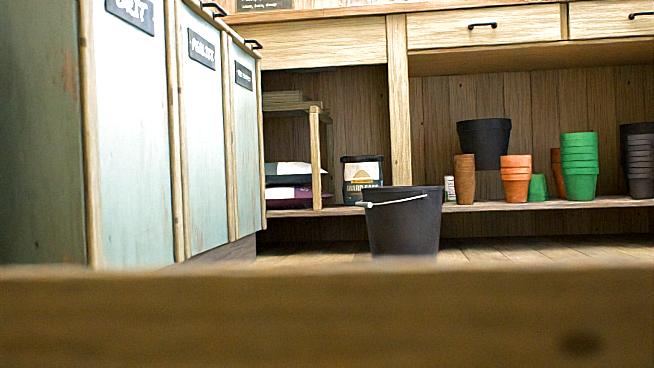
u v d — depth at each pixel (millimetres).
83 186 979
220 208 1705
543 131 2735
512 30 2154
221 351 222
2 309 232
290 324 219
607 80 2699
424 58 2301
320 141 2854
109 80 1079
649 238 2468
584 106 2713
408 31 2197
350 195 2513
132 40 1178
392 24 2211
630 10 2107
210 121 1644
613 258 209
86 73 977
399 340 214
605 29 2118
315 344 218
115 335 227
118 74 1114
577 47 2200
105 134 1057
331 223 2855
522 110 2744
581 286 207
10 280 231
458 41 2177
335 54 2247
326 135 2788
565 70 2719
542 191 2328
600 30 2120
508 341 210
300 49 2262
